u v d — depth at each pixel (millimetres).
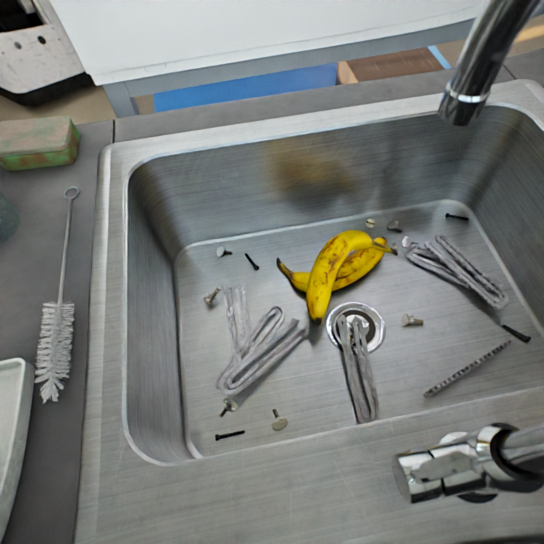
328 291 565
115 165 532
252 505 319
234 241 699
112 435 351
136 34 717
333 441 343
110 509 321
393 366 571
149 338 473
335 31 795
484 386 552
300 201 663
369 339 594
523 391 361
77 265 452
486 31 203
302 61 850
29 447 351
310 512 315
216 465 336
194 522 314
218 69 822
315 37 796
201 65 797
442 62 1723
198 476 332
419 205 726
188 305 635
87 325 412
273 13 740
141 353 436
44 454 347
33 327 412
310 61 854
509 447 244
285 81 1689
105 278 438
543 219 560
